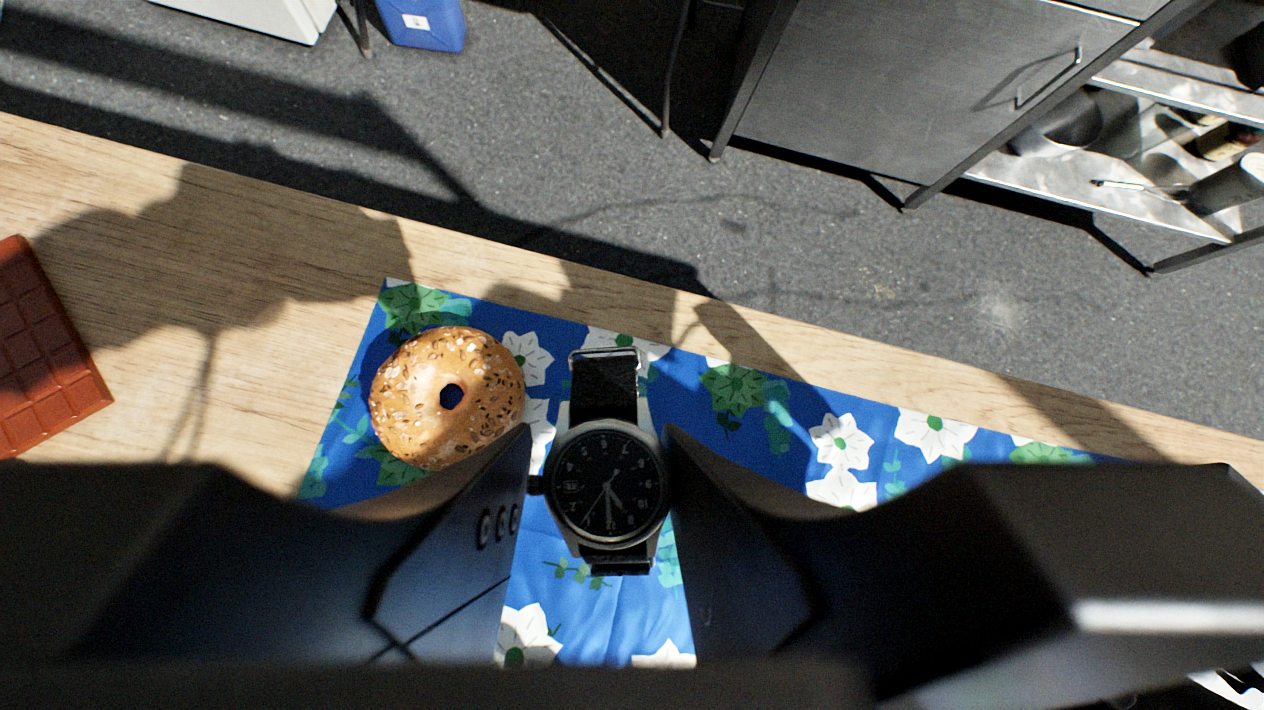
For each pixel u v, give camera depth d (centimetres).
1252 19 111.5
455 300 37.4
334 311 36.4
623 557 13.5
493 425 31.6
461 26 150.7
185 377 34.2
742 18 159.2
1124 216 134.1
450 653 7.5
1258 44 106.1
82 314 34.7
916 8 95.1
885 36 101.6
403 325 36.5
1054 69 100.1
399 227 38.6
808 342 39.1
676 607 32.9
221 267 36.5
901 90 112.6
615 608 32.6
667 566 33.6
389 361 32.3
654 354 37.6
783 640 5.9
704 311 39.1
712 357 38.1
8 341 33.3
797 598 5.4
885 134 125.5
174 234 36.9
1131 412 40.0
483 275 38.2
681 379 37.3
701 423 36.5
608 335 37.7
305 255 37.3
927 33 99.1
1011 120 113.3
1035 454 38.2
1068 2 89.2
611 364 14.1
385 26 146.6
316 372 35.1
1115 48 93.8
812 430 37.1
